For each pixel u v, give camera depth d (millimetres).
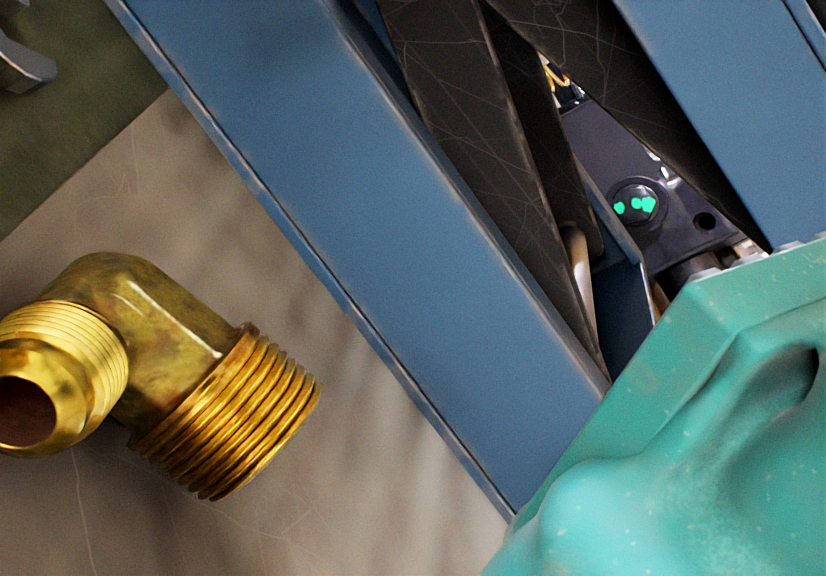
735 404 111
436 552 312
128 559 205
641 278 544
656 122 357
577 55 352
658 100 355
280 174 334
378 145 330
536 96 525
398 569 289
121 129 291
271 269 320
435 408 356
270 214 338
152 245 271
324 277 343
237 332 217
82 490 204
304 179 334
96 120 283
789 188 326
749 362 104
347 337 339
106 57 306
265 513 251
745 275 109
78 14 305
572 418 353
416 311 345
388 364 351
